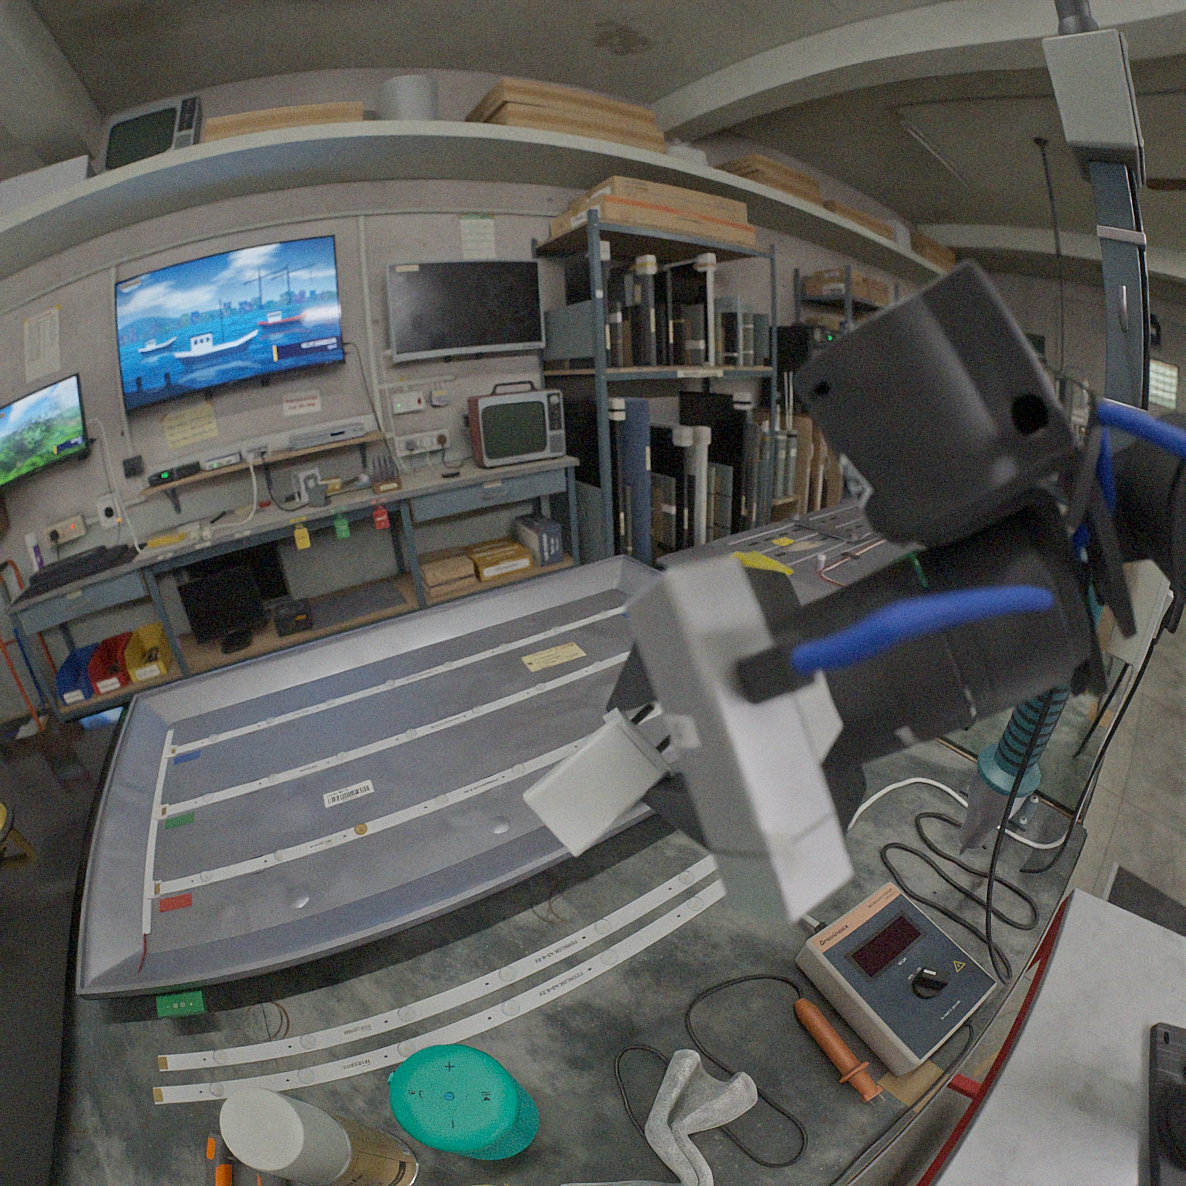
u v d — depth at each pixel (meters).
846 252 3.306
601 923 0.395
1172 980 0.150
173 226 1.336
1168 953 0.177
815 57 1.273
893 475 0.122
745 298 3.008
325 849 0.443
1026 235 2.831
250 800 0.496
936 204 3.075
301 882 0.402
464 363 2.282
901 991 0.255
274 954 0.302
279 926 0.350
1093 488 0.089
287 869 0.414
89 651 1.611
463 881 0.393
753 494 2.846
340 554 2.278
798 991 0.311
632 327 2.170
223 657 1.756
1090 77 0.113
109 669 1.591
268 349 1.683
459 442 2.410
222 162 1.097
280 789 0.517
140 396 1.447
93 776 0.475
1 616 1.335
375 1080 0.247
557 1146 0.208
